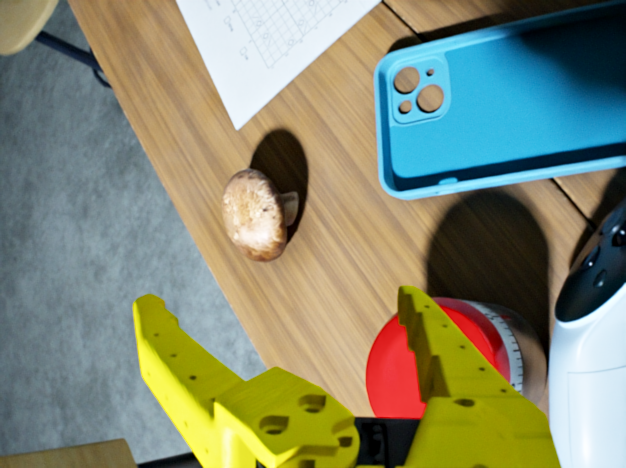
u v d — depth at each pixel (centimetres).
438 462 13.0
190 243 148.7
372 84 37.2
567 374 25.0
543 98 31.2
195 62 45.5
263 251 36.9
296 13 40.8
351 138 37.5
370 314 35.6
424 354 18.9
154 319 18.7
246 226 36.5
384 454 14.4
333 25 39.0
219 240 42.1
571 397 24.9
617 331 24.2
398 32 36.6
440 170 33.9
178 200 44.6
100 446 55.4
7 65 210.9
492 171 32.3
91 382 163.6
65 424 168.5
